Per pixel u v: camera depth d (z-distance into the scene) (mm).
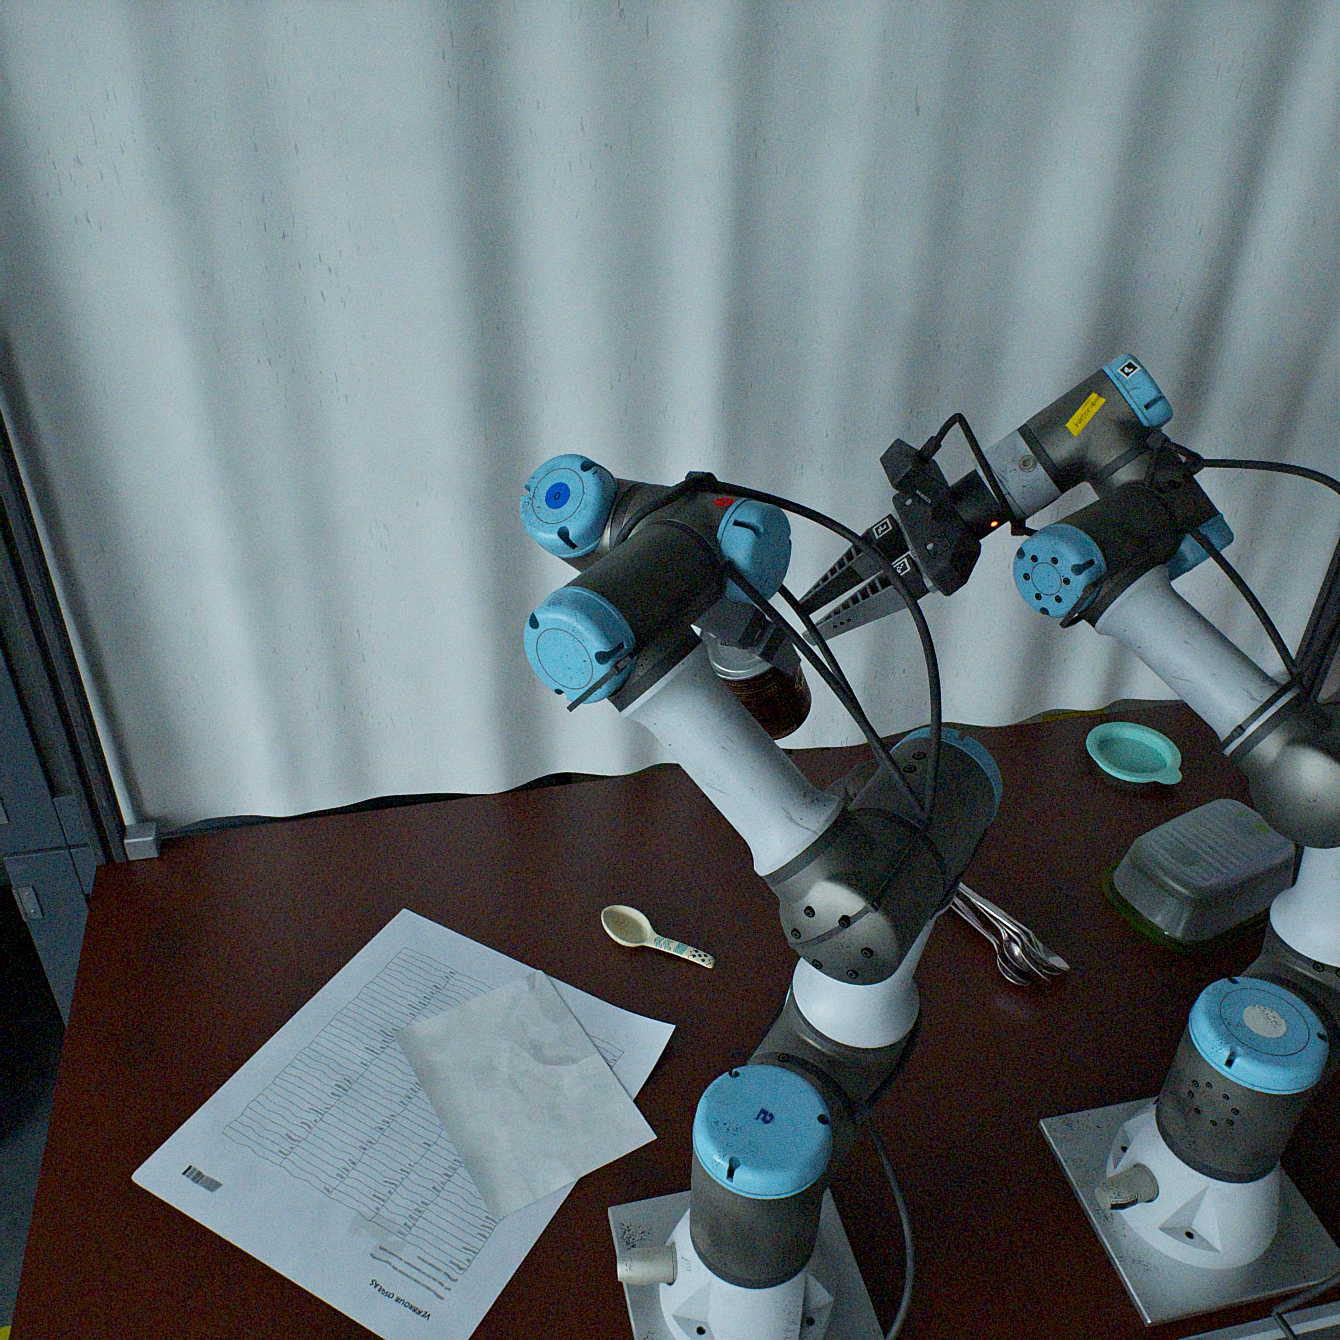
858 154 1109
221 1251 976
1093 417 951
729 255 1130
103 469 1123
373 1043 1133
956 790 766
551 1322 938
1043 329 1257
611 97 1039
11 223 992
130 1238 982
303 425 1142
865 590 1031
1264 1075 879
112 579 1177
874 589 1032
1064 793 1441
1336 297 1323
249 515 1170
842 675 870
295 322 1090
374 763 1375
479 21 987
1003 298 1235
